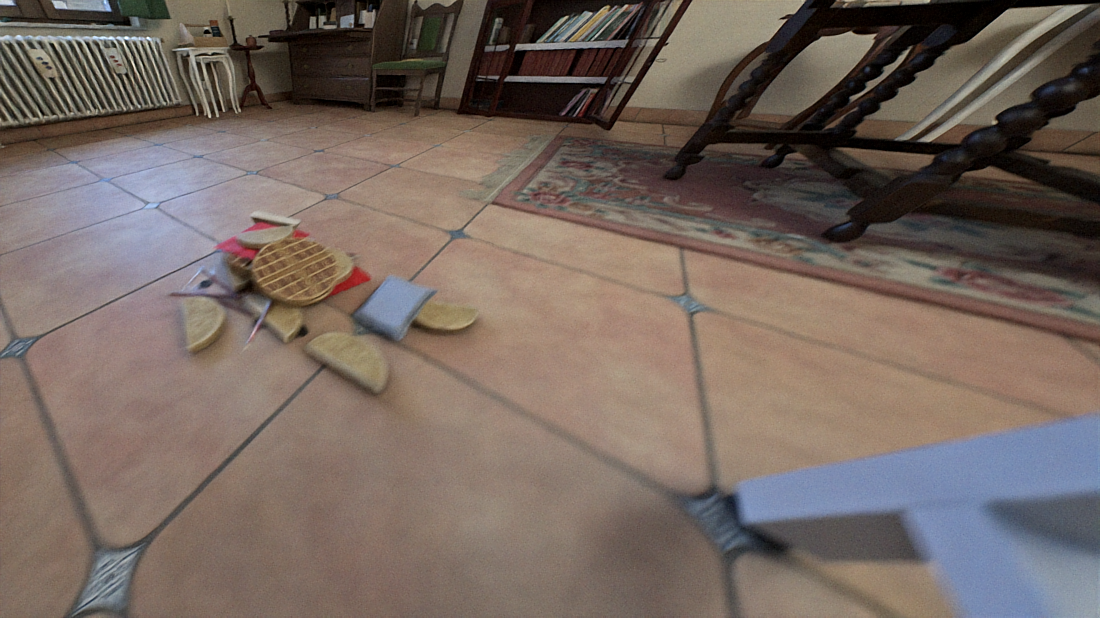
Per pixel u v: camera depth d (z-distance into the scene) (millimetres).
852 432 395
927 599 277
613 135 1717
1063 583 168
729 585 288
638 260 721
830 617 270
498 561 305
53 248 850
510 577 296
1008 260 660
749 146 1463
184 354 531
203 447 403
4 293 688
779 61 833
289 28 2401
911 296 586
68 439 417
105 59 2097
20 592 297
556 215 903
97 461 393
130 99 2314
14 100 1899
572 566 301
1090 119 1192
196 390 473
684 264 705
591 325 559
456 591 289
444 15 2244
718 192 1000
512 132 1851
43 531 335
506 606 281
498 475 367
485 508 341
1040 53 1155
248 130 2138
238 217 980
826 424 404
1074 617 158
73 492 366
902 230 773
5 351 549
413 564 305
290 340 545
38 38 1819
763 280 649
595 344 523
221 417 436
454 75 2504
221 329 566
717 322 556
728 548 308
